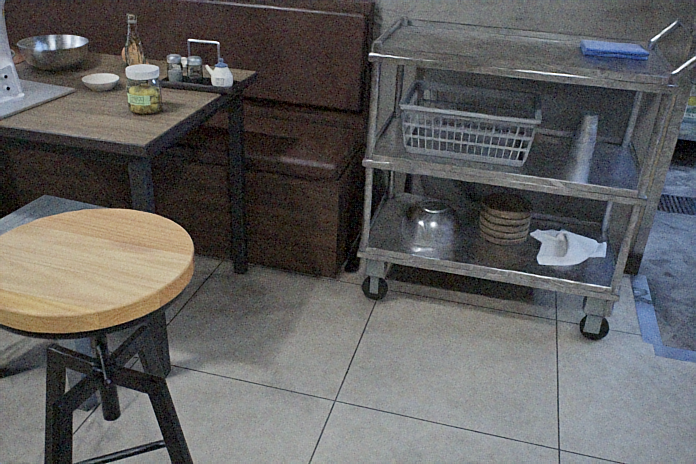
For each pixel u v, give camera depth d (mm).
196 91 1908
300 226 2351
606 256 2238
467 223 2407
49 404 1183
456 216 2267
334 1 2316
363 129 2500
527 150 2002
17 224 1752
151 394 1068
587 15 2181
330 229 2326
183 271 966
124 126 1629
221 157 2274
